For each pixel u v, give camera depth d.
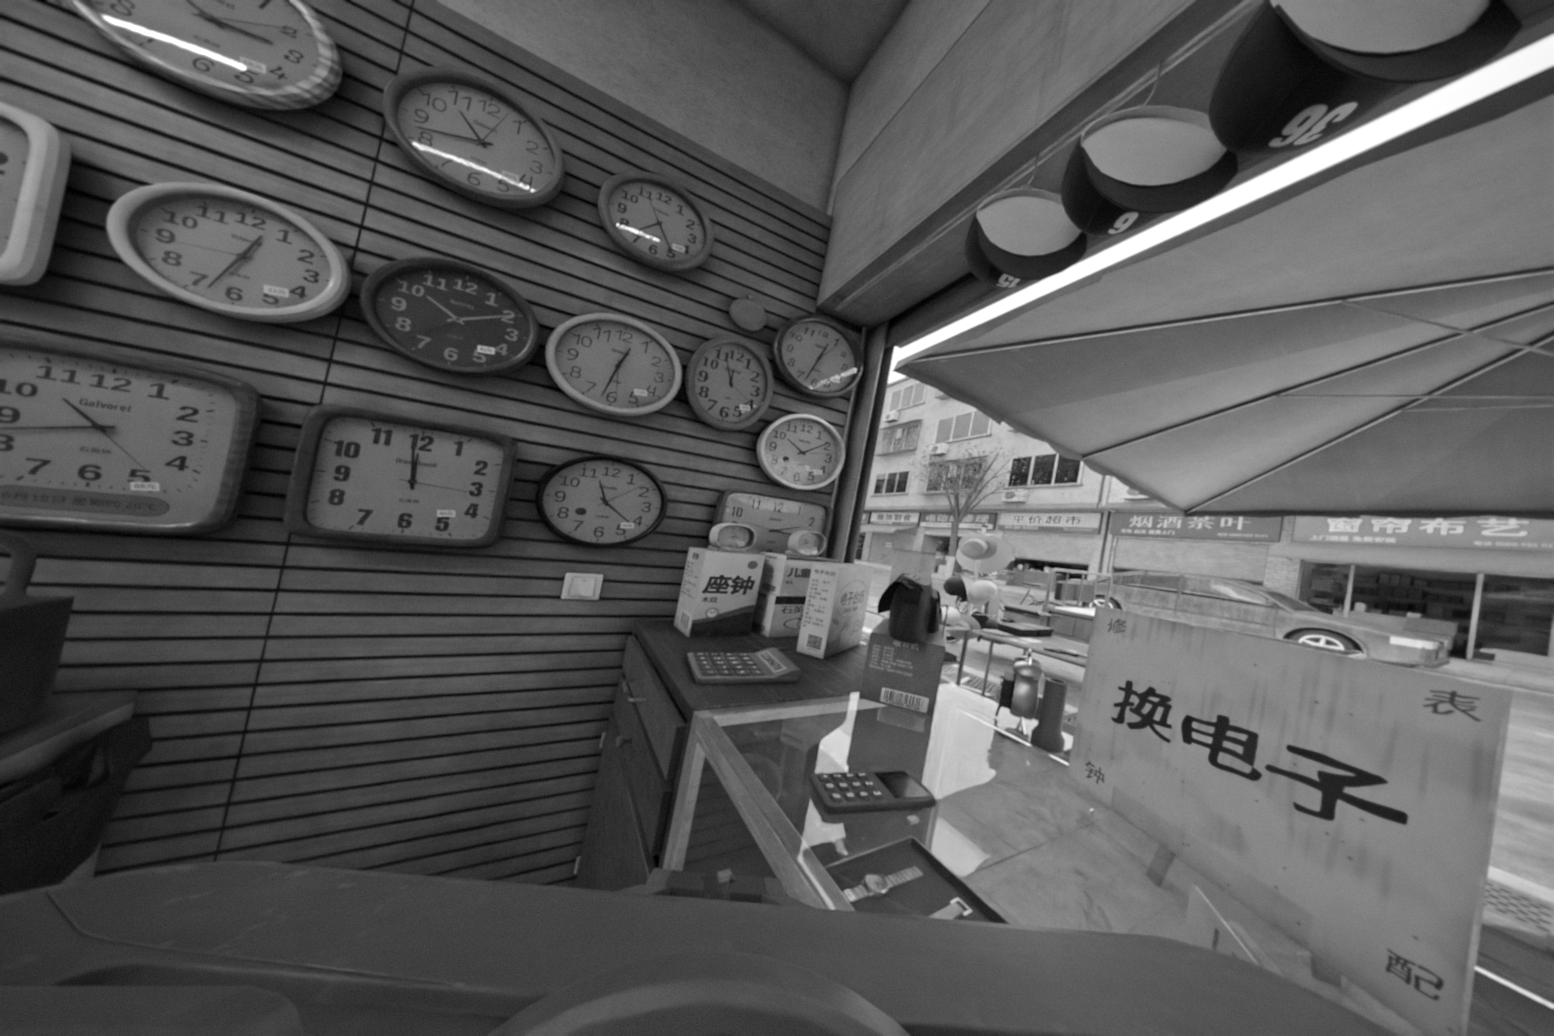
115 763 0.632
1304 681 0.322
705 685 0.679
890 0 1.136
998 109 0.772
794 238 1.235
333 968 0.051
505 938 0.060
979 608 4.346
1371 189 0.821
